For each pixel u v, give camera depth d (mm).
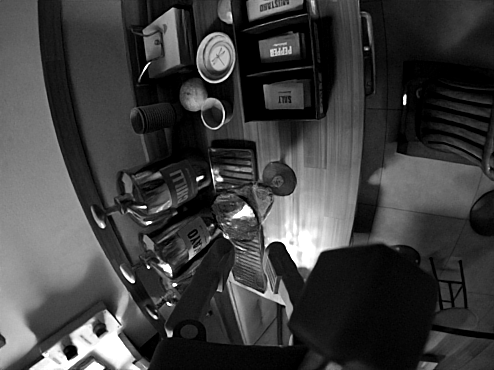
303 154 331
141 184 340
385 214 1105
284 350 70
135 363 367
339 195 320
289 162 352
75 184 354
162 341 70
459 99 439
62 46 274
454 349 394
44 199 303
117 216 452
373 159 1044
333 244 361
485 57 500
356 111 258
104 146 406
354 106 257
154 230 419
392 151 964
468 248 818
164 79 446
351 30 215
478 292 806
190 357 63
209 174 470
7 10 161
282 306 1337
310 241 389
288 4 211
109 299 432
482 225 718
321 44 246
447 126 516
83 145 364
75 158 349
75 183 354
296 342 83
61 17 253
